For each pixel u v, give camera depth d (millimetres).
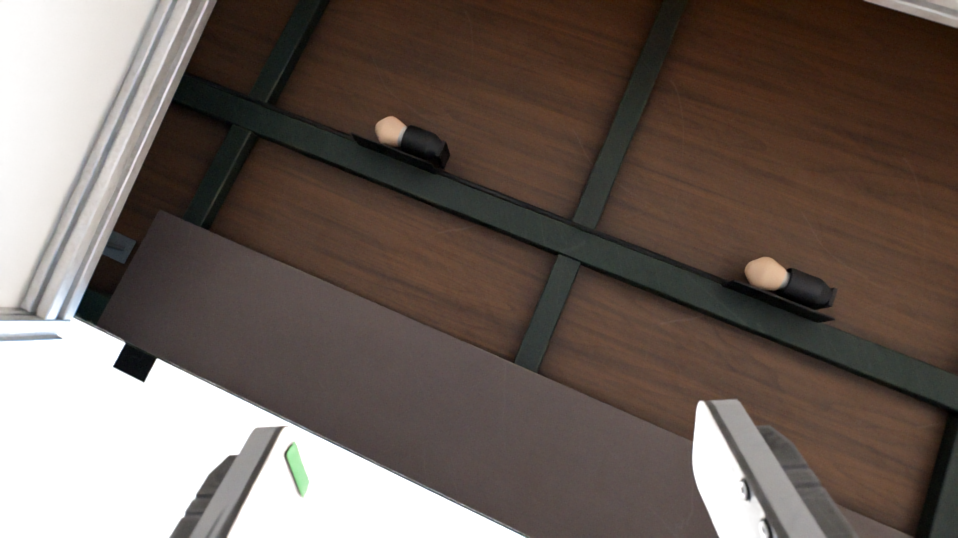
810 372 752
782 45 852
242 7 945
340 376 766
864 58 837
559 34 886
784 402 746
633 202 820
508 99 870
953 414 717
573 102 860
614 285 797
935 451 720
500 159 851
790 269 737
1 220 607
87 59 629
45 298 664
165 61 682
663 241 804
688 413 753
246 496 97
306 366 773
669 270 769
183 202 878
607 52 873
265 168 879
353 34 917
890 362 722
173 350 793
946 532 678
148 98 679
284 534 110
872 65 834
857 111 821
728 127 832
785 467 97
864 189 797
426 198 820
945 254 769
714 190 814
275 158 881
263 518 102
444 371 757
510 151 852
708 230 803
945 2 579
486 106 871
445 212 840
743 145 824
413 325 773
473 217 808
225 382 778
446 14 910
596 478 713
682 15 876
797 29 856
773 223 797
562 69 873
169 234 831
